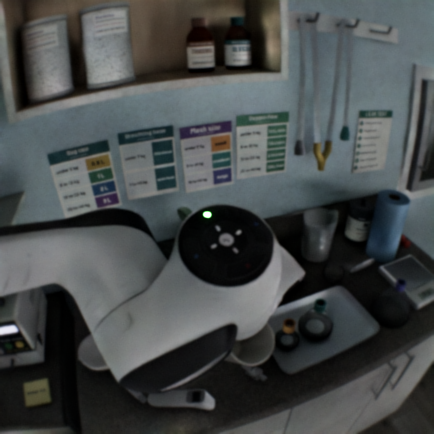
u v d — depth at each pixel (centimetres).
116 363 23.8
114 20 55.3
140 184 92.2
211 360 24.7
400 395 114.9
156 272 27.4
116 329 24.1
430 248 164.3
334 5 80.5
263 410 65.7
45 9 58.3
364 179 119.7
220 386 71.6
